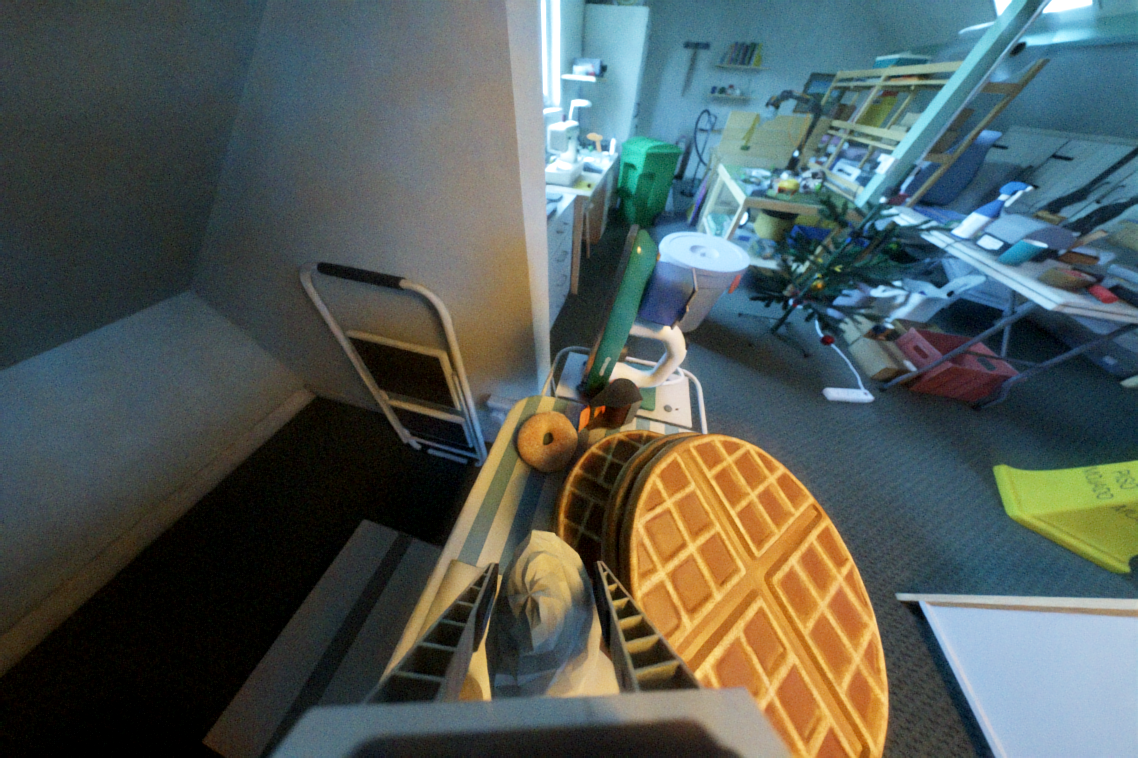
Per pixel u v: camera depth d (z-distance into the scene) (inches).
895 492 46.12
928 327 72.79
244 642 30.18
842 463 49.28
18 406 25.80
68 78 10.46
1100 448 54.78
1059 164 99.54
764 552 6.54
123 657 28.94
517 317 23.47
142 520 34.52
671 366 15.31
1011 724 25.83
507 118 13.27
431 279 22.65
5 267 15.88
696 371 63.33
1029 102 104.22
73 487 29.54
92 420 29.81
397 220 19.19
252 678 21.89
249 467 43.00
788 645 5.56
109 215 17.17
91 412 29.64
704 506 6.63
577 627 4.23
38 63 9.64
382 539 28.80
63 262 18.20
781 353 69.52
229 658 29.32
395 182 17.13
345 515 39.20
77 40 9.73
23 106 10.37
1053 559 40.43
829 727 5.07
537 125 15.80
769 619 5.74
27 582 28.11
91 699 26.97
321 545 36.61
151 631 30.34
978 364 61.85
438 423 37.27
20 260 16.08
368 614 24.79
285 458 44.29
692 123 183.41
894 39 137.06
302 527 37.90
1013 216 48.27
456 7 10.97
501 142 14.09
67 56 9.93
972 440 54.36
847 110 93.41
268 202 20.86
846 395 58.79
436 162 15.62
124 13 9.86
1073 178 95.58
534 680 3.78
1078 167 94.99
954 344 65.37
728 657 5.23
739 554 6.41
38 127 11.20
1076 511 39.90
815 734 4.95
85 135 12.49
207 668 28.75
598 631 4.52
